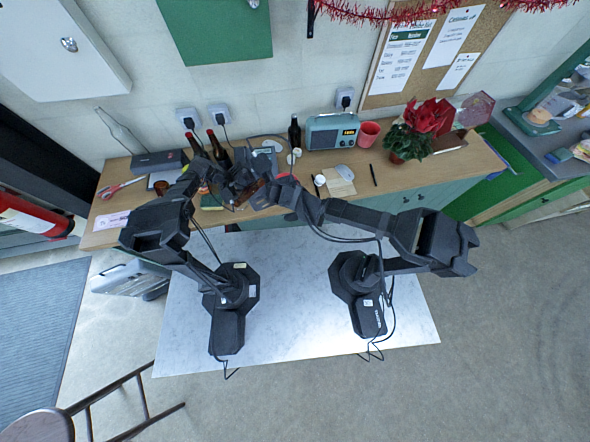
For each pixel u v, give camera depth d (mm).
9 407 1224
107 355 1350
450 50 874
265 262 740
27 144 801
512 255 1693
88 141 888
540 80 1165
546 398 1263
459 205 1491
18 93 691
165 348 614
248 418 1208
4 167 704
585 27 942
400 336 633
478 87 1107
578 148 969
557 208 1458
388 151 1016
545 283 1588
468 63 948
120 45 640
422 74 945
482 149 1026
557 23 895
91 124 829
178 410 1223
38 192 829
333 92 940
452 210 1559
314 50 771
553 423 1210
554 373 1322
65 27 534
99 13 573
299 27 699
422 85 997
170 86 770
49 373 1300
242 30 584
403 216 343
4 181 752
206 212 844
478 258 1678
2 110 713
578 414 1231
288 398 1252
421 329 642
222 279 484
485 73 1037
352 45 785
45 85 630
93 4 557
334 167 959
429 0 703
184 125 884
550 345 1395
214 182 629
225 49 614
